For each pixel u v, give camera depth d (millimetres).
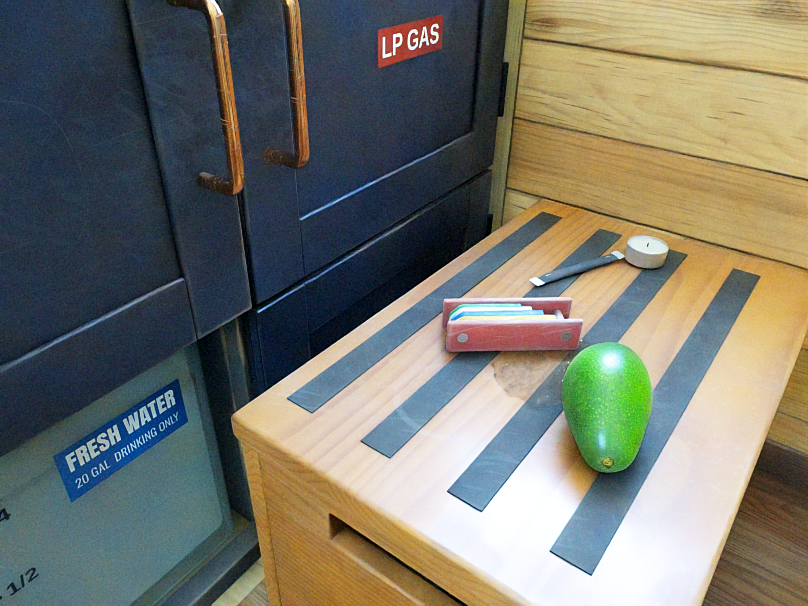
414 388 469
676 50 654
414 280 728
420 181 657
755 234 688
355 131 551
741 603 658
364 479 396
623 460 382
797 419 756
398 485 393
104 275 397
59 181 354
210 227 447
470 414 447
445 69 635
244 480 668
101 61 351
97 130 362
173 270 440
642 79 684
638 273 615
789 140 632
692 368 493
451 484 394
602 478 400
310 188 528
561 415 448
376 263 640
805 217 654
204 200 435
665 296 581
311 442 421
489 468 404
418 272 729
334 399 457
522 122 787
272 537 503
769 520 745
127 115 374
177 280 441
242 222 479
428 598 412
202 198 433
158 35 368
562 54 721
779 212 665
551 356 501
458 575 356
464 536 363
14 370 364
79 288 386
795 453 768
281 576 527
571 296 578
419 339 519
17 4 309
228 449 657
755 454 422
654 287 592
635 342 522
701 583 342
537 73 748
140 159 390
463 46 648
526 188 824
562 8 699
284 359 568
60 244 367
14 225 342
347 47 508
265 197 482
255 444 436
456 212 746
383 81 560
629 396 389
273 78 449
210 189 421
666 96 678
